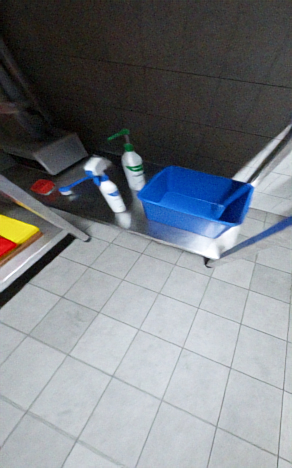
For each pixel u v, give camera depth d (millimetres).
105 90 614
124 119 701
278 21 350
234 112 536
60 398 462
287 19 344
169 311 608
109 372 500
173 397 474
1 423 430
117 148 882
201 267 719
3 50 562
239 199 597
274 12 342
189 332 572
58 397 463
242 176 769
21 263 498
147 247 765
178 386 489
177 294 646
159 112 621
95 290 640
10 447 408
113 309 603
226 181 555
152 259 730
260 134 571
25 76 643
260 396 484
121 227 598
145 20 414
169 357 528
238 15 360
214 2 355
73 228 616
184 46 434
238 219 459
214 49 420
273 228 290
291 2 325
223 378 504
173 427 440
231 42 399
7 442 412
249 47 397
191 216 470
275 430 446
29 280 650
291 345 564
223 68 447
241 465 409
